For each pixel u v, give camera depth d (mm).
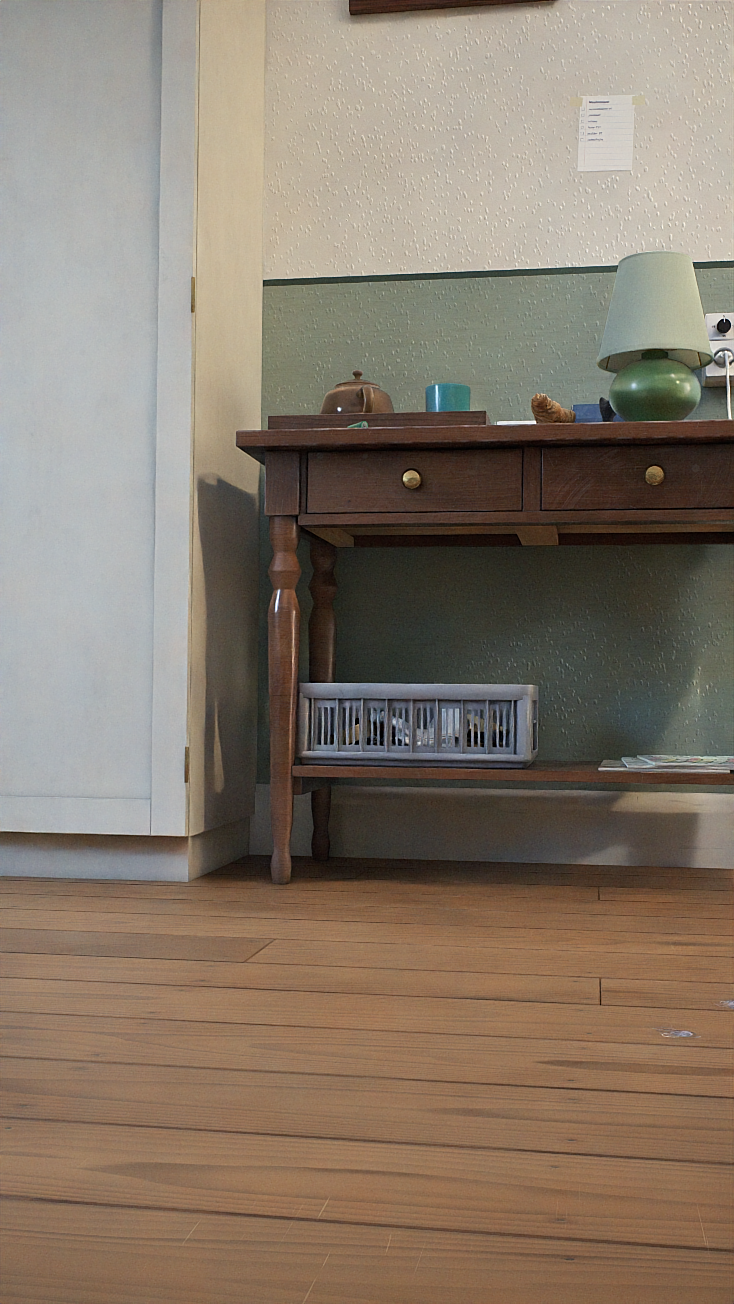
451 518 2289
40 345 2371
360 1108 1074
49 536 2357
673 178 2669
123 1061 1203
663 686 2641
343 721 2630
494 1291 747
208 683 2420
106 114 2364
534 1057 1230
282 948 1742
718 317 2557
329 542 2601
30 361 2373
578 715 2666
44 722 2348
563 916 2016
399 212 2756
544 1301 735
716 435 2171
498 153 2727
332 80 2787
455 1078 1160
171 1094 1106
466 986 1526
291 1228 832
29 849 2388
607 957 1703
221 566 2500
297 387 2779
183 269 2324
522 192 2716
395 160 2761
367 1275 766
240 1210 860
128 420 2340
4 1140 989
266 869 2518
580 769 2296
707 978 1582
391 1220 846
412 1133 1014
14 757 2355
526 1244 811
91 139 2367
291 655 2326
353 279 2767
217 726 2478
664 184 2671
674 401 2242
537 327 2703
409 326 2745
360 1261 784
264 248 2800
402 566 2732
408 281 2748
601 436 2200
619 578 2661
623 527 2498
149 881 2344
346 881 2368
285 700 2321
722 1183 916
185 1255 790
